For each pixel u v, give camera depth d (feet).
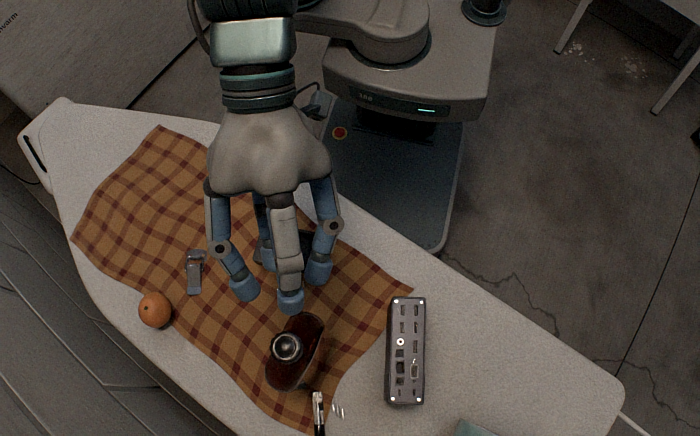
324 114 1.475
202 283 2.251
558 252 5.281
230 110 1.161
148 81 5.909
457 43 2.688
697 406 4.639
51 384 1.602
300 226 2.343
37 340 1.862
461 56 2.655
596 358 4.875
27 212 4.260
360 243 2.315
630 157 5.689
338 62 2.643
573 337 4.959
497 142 5.750
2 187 4.239
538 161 5.664
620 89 6.044
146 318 2.044
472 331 2.170
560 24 6.421
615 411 2.027
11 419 1.172
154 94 6.054
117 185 2.431
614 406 2.035
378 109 2.789
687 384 4.731
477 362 2.123
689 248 5.275
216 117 5.906
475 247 5.311
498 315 2.193
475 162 5.660
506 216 5.430
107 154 2.499
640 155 5.700
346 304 2.215
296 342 1.473
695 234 5.334
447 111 2.671
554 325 5.008
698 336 4.911
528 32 6.354
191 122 2.554
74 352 2.105
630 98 5.996
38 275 2.739
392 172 4.709
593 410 2.034
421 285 2.245
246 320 2.189
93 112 2.598
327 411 2.053
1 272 2.218
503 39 6.301
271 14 1.061
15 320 1.844
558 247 5.301
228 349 2.148
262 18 1.063
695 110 5.957
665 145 5.755
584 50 6.263
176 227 2.347
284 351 1.460
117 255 2.299
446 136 4.841
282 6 1.028
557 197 5.506
